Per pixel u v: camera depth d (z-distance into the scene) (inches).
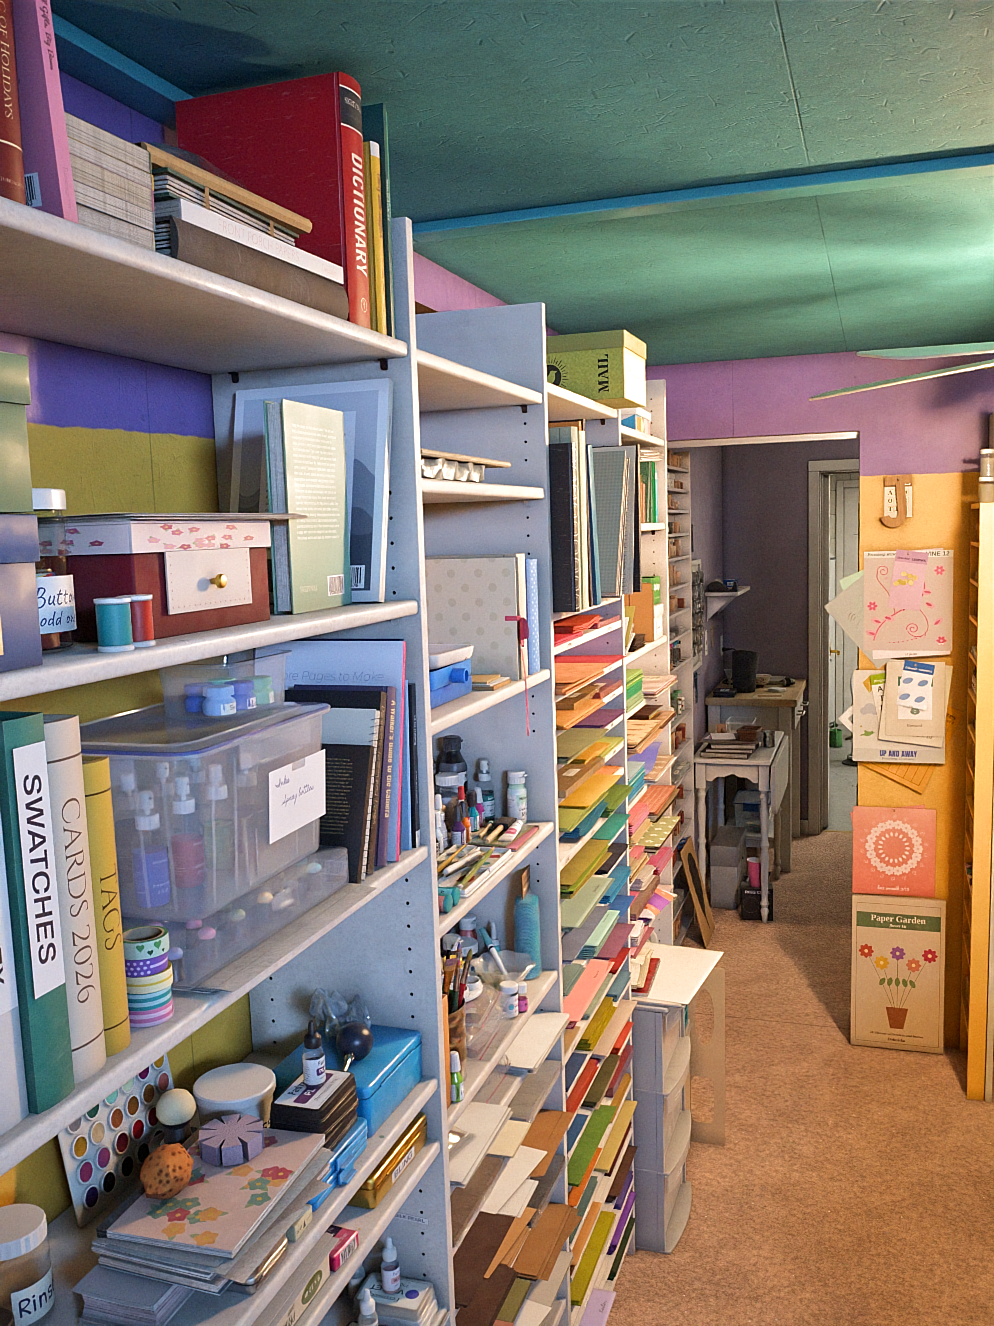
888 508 143.39
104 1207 48.68
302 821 48.76
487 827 77.00
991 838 132.08
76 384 49.29
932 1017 147.40
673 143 62.31
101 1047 34.64
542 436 77.70
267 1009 62.87
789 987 170.55
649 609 115.62
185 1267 41.10
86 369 49.90
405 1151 57.07
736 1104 136.67
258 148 50.90
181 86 52.08
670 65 51.56
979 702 129.84
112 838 35.33
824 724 254.31
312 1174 46.69
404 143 60.97
